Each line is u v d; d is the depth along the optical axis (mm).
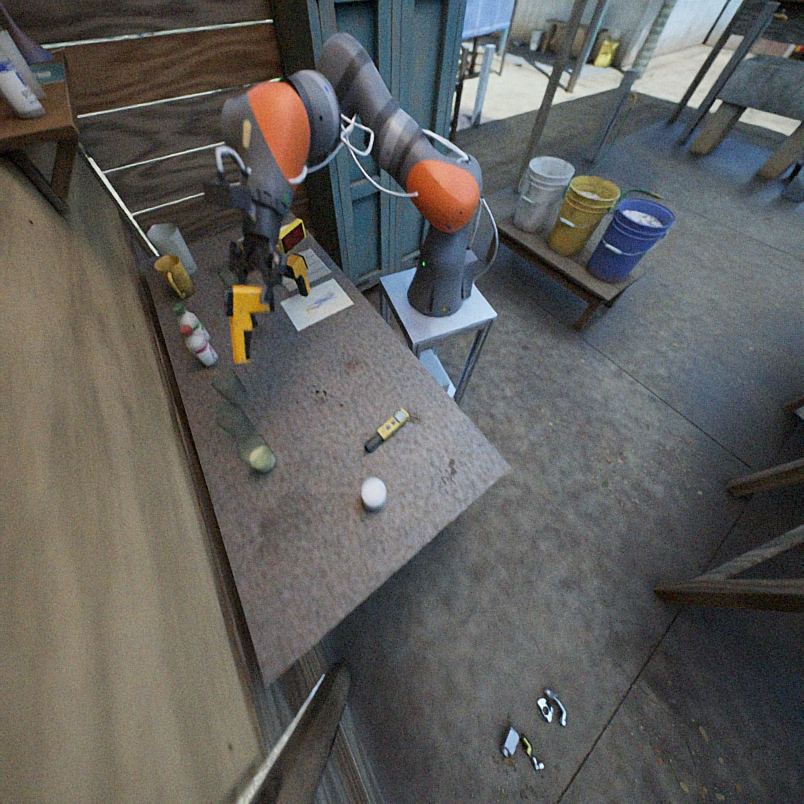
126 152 1297
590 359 1937
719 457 1581
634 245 1675
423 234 2141
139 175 1369
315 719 694
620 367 1902
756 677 1119
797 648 1164
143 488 521
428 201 782
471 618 1214
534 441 1630
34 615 273
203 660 452
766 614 1221
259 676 607
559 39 6467
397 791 972
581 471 1540
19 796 211
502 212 2925
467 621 1209
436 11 1312
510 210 2945
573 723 1055
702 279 2373
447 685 1107
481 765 1002
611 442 1627
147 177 1389
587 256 2041
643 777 988
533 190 1996
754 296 2265
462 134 3923
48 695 254
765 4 2976
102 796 255
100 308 705
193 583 522
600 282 1894
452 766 1001
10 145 580
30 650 258
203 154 1454
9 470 316
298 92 585
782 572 1300
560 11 6254
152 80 1209
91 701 283
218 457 748
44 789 224
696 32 6627
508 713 1067
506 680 1115
